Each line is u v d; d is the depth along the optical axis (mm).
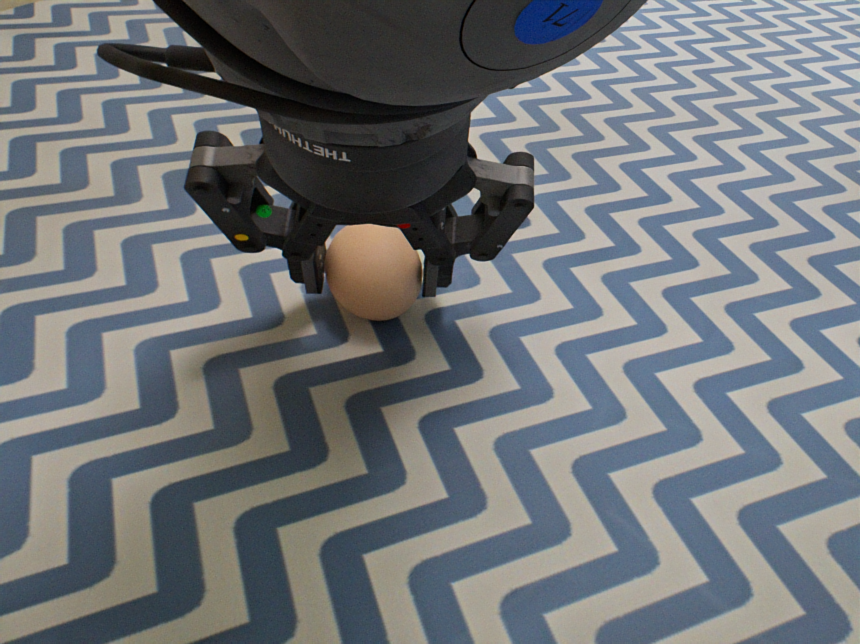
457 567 347
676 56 862
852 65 879
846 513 386
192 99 686
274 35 248
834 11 1034
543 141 674
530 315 486
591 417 422
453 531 361
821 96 801
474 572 346
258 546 350
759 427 426
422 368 442
